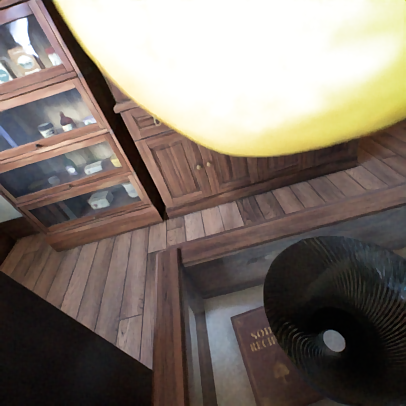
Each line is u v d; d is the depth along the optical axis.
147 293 1.293
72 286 1.464
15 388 0.169
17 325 0.183
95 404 0.239
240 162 1.485
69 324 0.235
